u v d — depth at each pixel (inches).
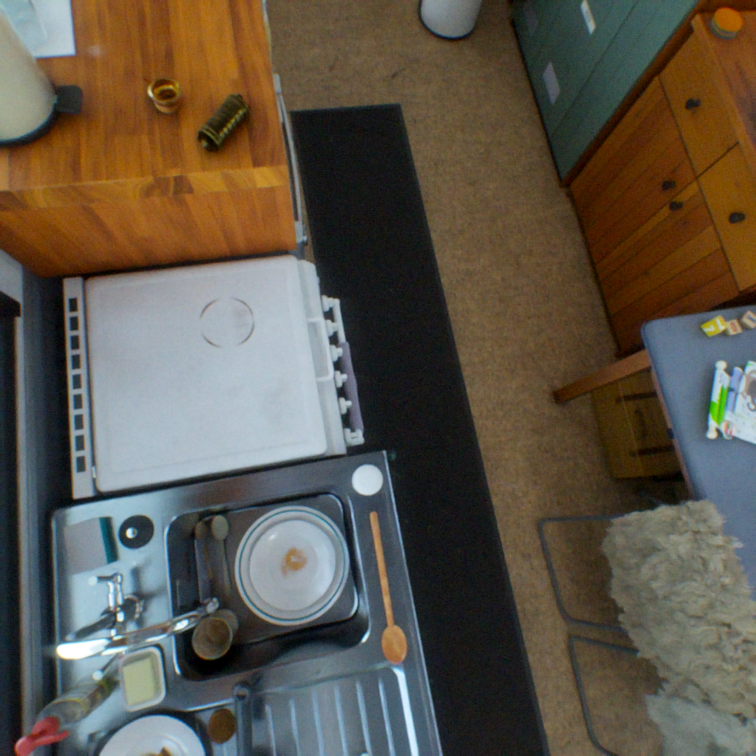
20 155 31.55
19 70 28.47
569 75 82.41
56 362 42.42
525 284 86.20
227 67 34.89
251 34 35.81
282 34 93.61
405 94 93.32
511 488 77.12
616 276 79.83
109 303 41.50
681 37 61.90
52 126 32.09
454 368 80.72
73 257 39.57
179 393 40.32
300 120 89.12
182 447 39.31
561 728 69.54
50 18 34.06
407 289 83.26
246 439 40.00
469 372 81.07
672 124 64.01
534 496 77.21
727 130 56.49
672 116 63.91
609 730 70.16
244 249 43.24
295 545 43.73
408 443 76.86
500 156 92.23
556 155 89.88
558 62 84.88
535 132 94.47
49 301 42.86
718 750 45.73
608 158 77.30
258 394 41.00
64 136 32.21
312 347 44.34
